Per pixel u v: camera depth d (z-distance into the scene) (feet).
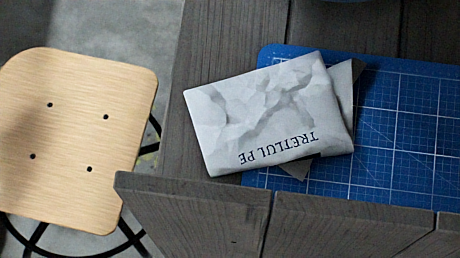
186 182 2.438
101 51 8.779
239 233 2.965
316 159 3.258
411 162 3.254
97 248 8.206
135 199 2.550
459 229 2.399
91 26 8.857
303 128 3.210
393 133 3.287
